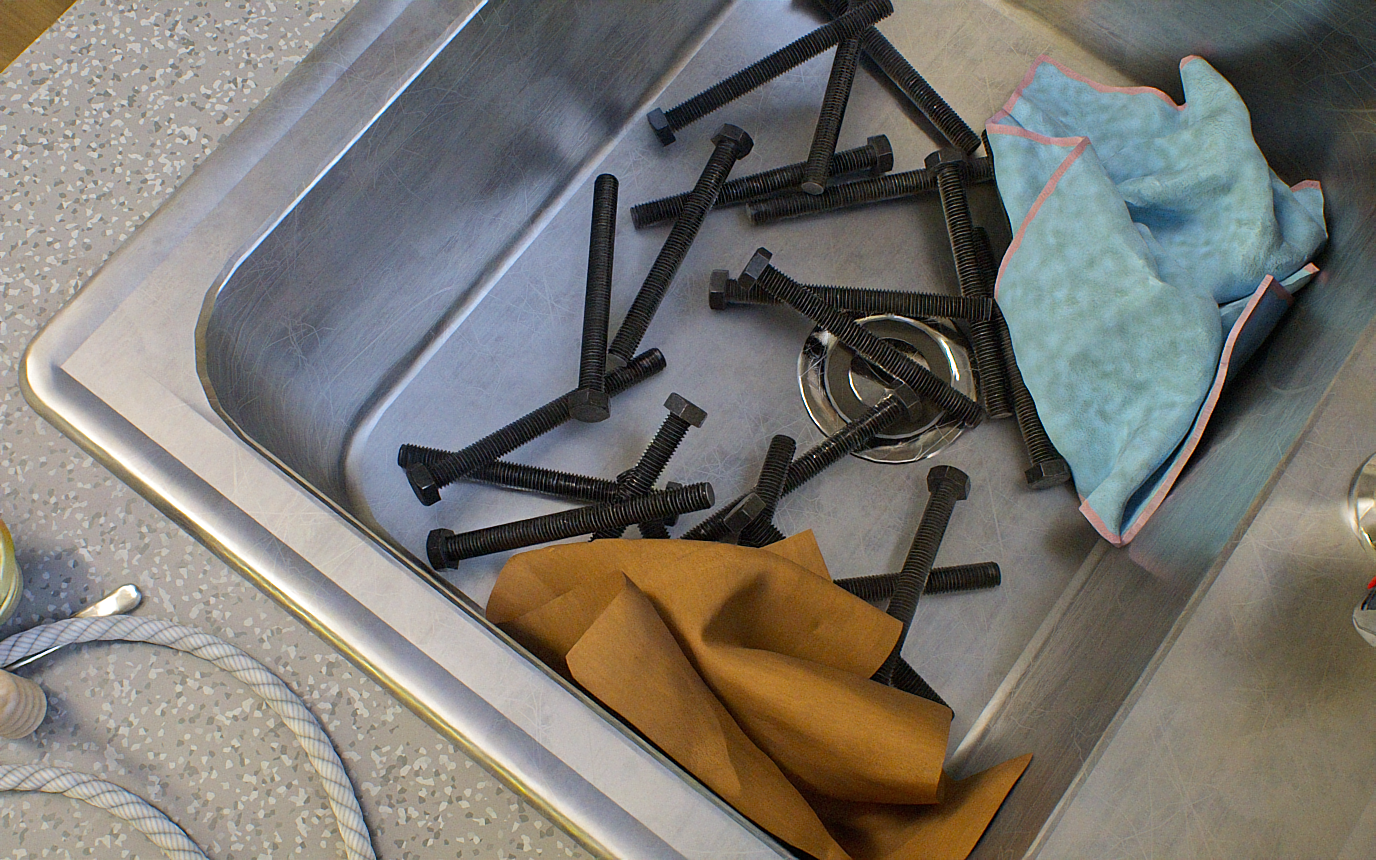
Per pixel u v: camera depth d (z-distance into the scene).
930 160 0.702
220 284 0.521
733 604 0.585
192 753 0.469
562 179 0.719
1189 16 0.692
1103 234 0.645
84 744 0.469
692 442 0.684
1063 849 0.461
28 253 0.524
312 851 0.459
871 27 0.743
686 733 0.513
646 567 0.599
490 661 0.477
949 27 0.759
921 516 0.674
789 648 0.609
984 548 0.670
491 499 0.674
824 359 0.698
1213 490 0.565
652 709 0.511
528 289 0.708
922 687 0.633
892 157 0.716
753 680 0.550
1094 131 0.731
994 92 0.747
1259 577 0.490
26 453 0.500
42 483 0.497
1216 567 0.493
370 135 0.548
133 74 0.549
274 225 0.530
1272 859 0.460
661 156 0.733
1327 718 0.475
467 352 0.697
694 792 0.465
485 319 0.703
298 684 0.476
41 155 0.537
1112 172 0.697
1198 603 0.487
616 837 0.458
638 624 0.527
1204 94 0.687
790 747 0.560
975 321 0.681
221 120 0.543
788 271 0.713
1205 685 0.478
